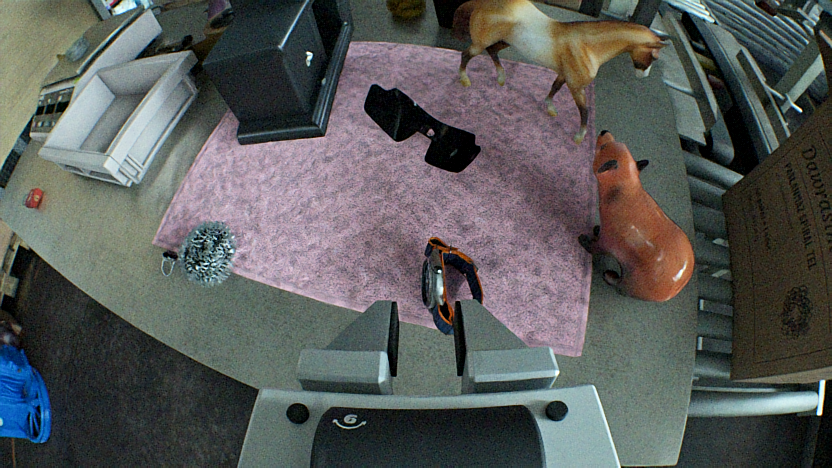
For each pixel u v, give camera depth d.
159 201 0.326
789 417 0.840
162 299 0.281
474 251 0.297
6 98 0.292
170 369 0.993
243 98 0.301
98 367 0.963
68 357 0.960
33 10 0.246
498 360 0.097
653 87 0.399
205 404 0.953
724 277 1.124
